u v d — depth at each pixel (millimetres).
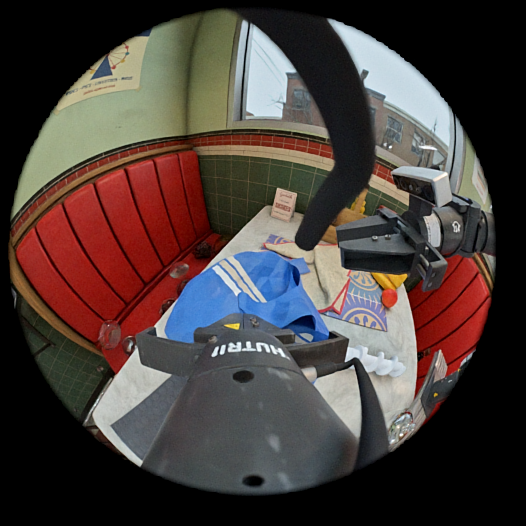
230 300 260
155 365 62
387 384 127
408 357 154
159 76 242
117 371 272
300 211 682
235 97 444
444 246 57
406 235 80
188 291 265
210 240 949
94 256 330
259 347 52
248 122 509
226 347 52
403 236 88
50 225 128
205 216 923
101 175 305
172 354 66
